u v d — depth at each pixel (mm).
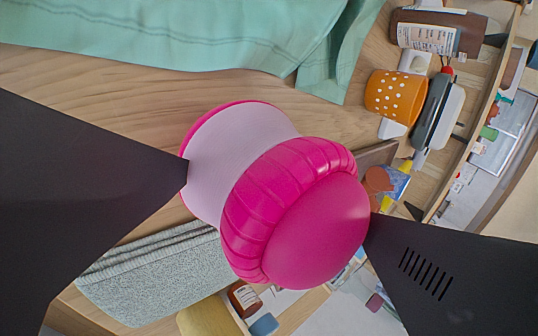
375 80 195
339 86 170
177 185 58
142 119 75
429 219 1104
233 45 76
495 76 613
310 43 103
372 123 279
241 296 202
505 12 508
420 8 142
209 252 127
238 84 104
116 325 106
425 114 483
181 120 91
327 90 161
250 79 108
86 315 81
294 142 51
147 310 104
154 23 55
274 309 1386
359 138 269
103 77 53
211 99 97
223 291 210
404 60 242
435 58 430
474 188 2466
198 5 63
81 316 570
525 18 435
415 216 1216
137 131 76
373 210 247
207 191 60
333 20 95
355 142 265
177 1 56
